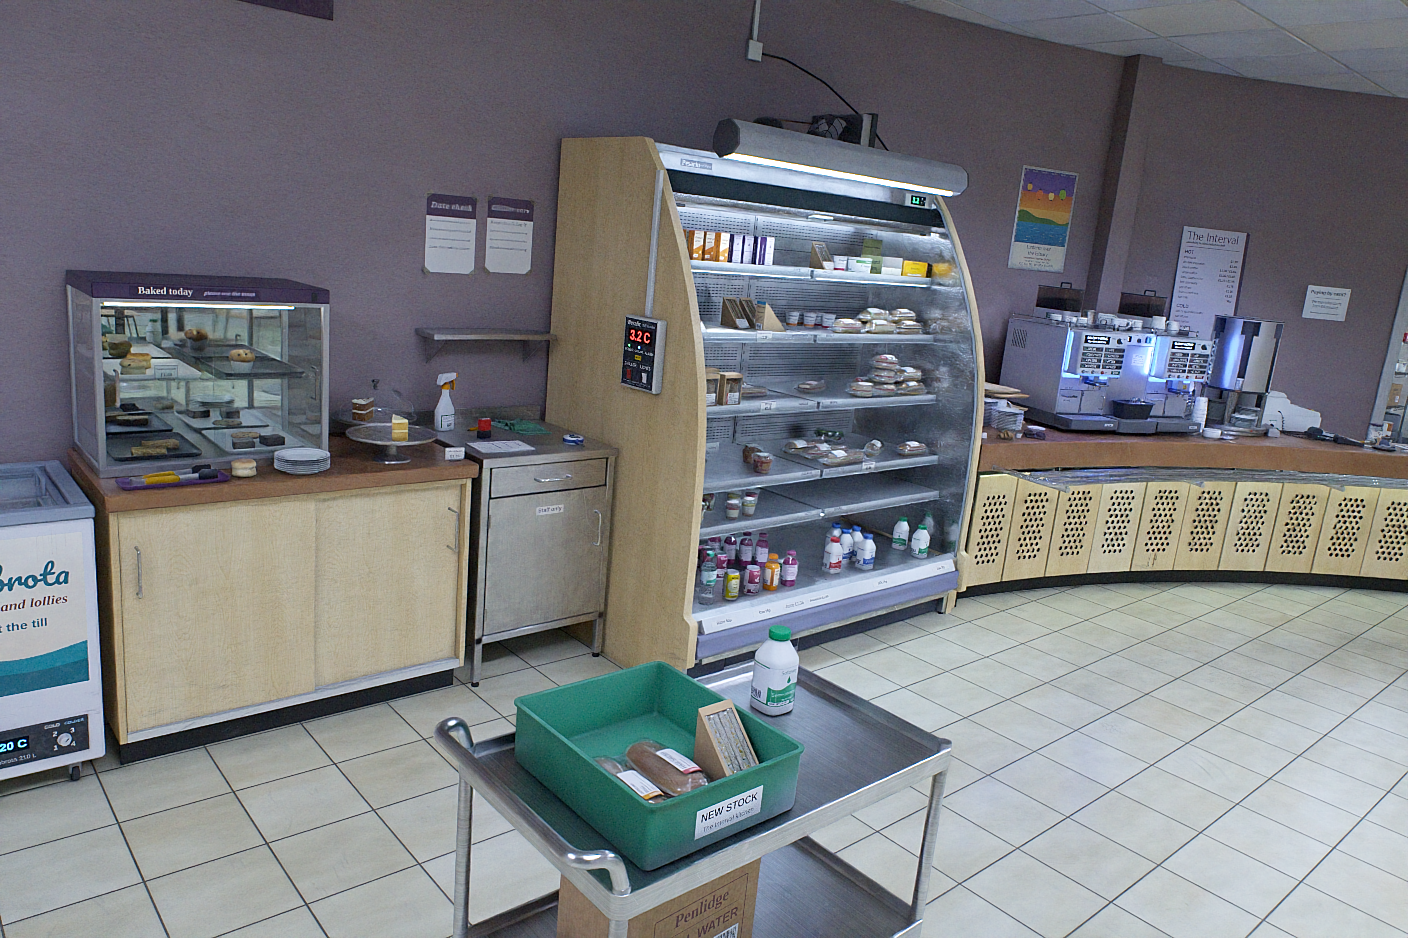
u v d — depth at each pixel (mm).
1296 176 6243
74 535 2653
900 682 4055
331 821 2782
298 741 3179
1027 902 2715
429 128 3687
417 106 3639
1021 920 2637
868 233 4983
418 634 3490
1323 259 6381
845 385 4886
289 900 2449
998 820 3107
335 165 3495
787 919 1805
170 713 2960
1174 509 5534
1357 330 6491
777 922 1795
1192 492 5526
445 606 3537
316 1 3325
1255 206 6257
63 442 3136
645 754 1543
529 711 1546
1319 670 4606
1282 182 6243
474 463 3422
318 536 3167
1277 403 6061
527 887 2585
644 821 1334
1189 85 5985
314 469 3059
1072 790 3329
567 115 4054
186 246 3242
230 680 3058
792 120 4559
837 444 4620
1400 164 6256
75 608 2695
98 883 2439
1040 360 5432
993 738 3647
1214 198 6200
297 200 3438
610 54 4120
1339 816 3315
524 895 2553
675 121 4415
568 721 1660
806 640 4269
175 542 2860
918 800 3180
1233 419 5859
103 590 2881
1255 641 4911
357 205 3578
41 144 2922
